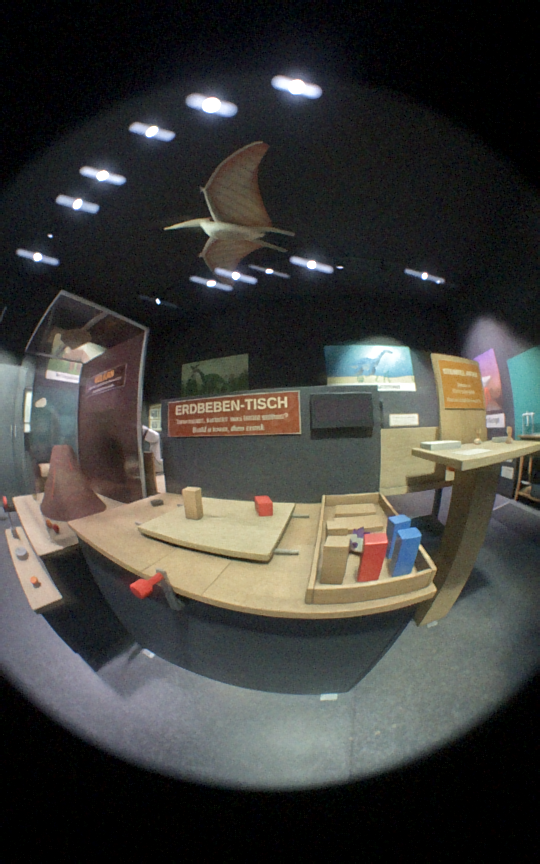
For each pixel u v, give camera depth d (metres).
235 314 4.435
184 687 0.231
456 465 0.390
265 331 4.279
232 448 0.902
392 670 0.249
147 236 1.692
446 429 0.691
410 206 0.919
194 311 4.420
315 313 4.049
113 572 0.377
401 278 2.816
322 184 1.041
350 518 0.596
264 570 0.386
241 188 0.695
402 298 3.517
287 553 0.450
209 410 0.921
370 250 2.281
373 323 3.780
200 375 4.585
